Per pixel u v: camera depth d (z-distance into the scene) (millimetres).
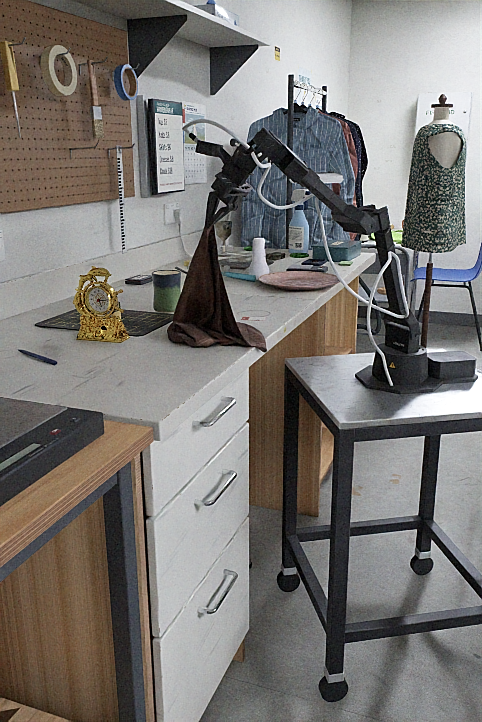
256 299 1899
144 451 1119
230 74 2688
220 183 1325
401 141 4975
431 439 1997
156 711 1281
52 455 873
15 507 795
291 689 1695
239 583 1626
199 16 2071
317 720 1603
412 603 2014
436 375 1667
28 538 761
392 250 1548
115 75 1976
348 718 1608
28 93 1687
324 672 1653
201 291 1483
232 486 1509
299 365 1807
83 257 2021
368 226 1462
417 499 2613
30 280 1770
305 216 2959
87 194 1969
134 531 1066
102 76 1981
